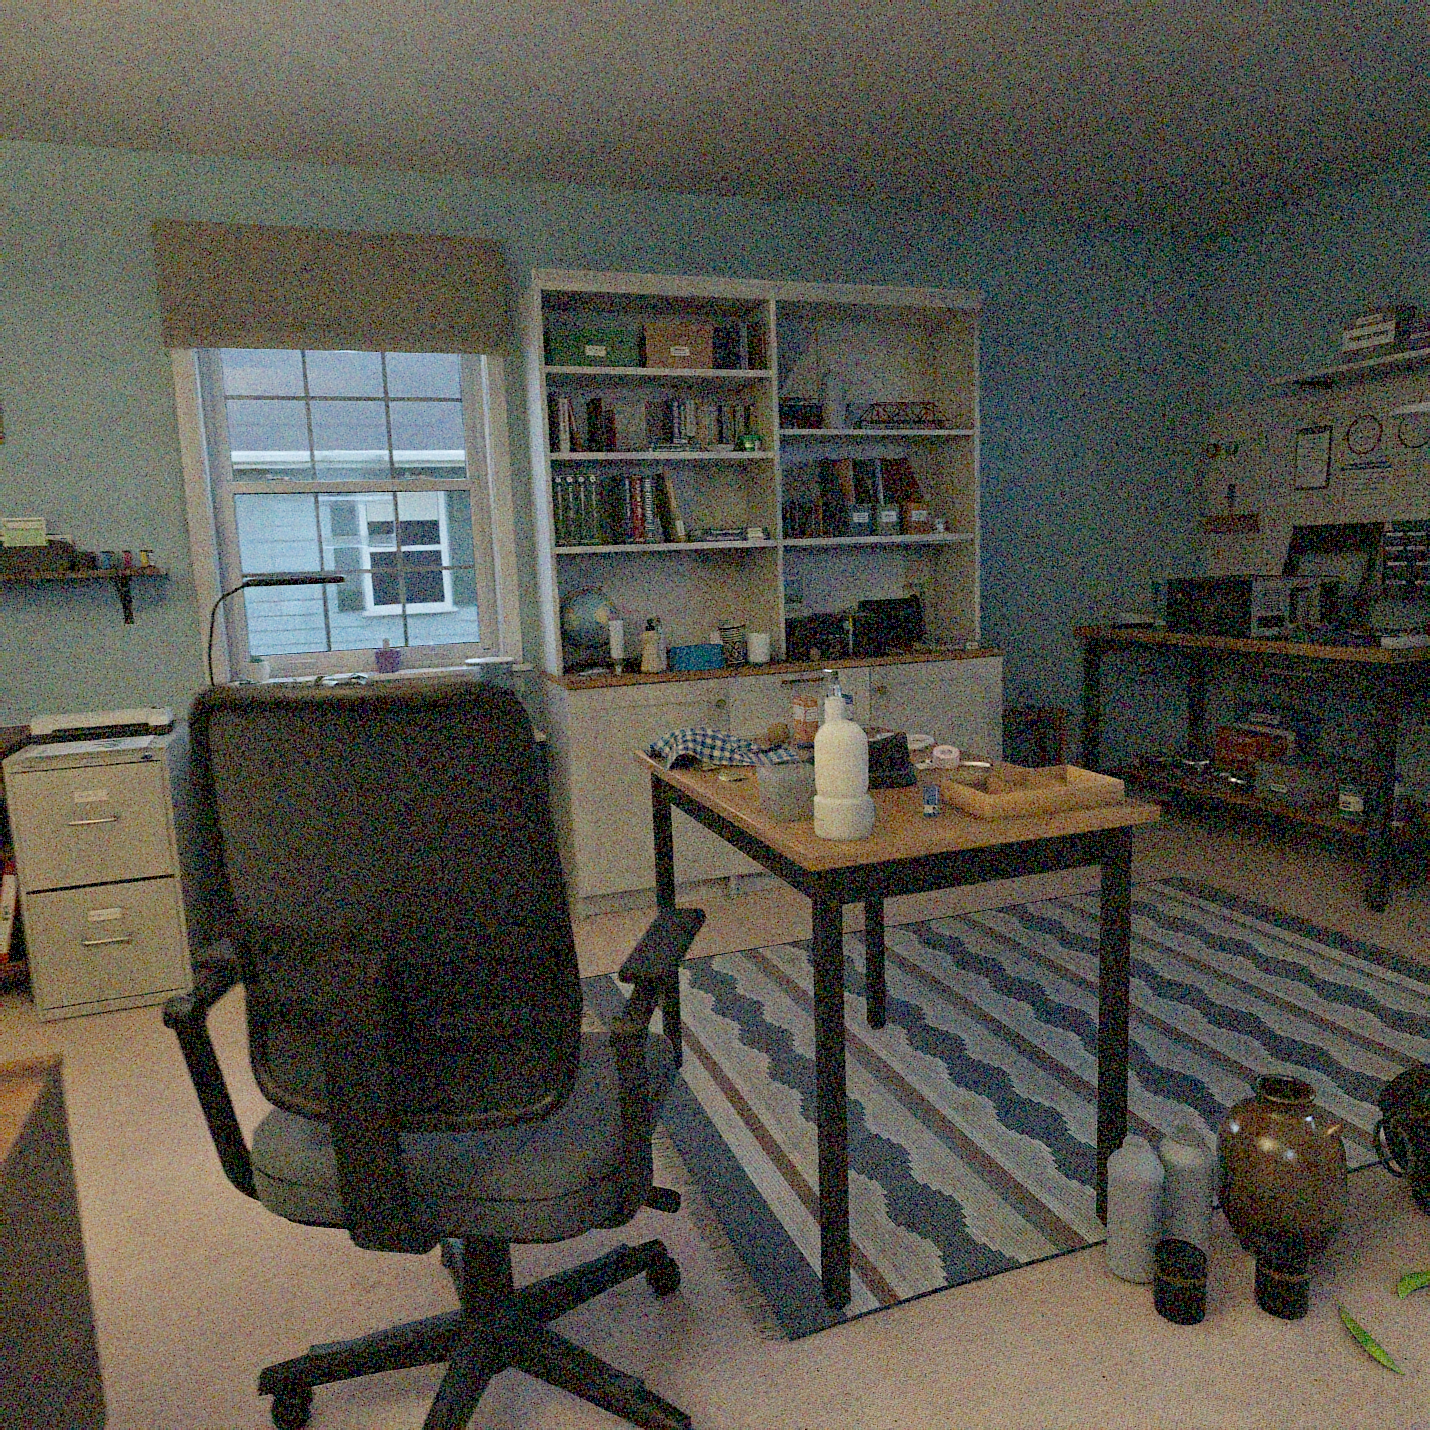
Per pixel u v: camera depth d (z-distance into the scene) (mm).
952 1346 1599
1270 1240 1666
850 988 2904
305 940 1192
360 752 1131
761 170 3596
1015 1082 2363
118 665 3376
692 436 3754
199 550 3399
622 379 3603
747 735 3641
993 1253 1797
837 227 4001
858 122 3222
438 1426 1348
